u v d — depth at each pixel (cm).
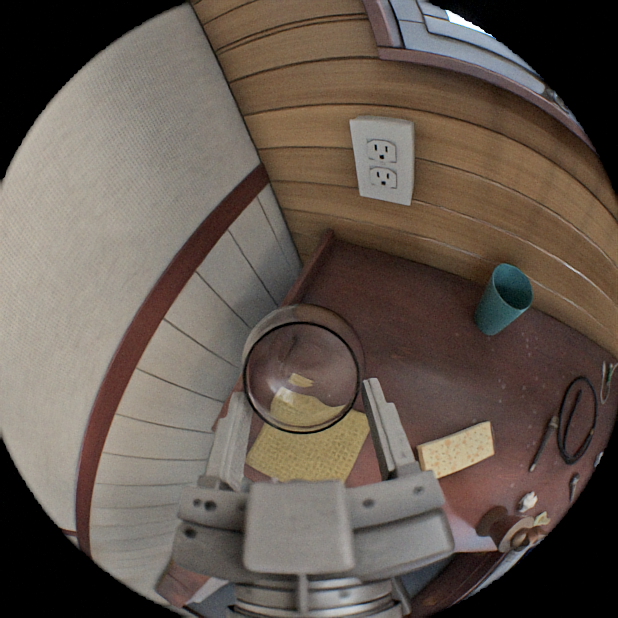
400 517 6.1
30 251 10.5
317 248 43.0
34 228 10.2
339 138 27.0
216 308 40.6
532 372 25.7
